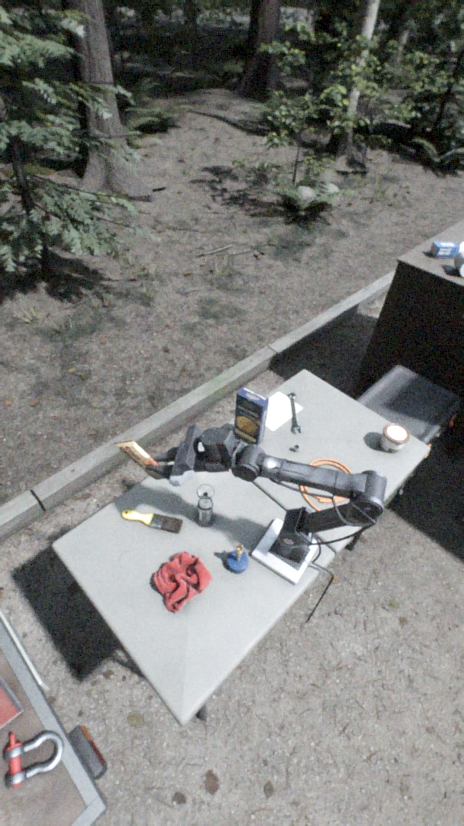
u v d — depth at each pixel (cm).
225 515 128.7
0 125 243.7
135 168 323.9
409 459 146.7
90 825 91.0
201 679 98.5
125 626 105.8
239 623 107.3
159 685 97.3
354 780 143.8
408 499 223.5
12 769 93.6
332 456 146.3
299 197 440.1
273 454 145.9
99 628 174.0
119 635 104.4
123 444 100.9
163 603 110.0
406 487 228.8
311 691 161.4
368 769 146.0
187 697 95.9
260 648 170.8
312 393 168.3
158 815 136.0
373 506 85.5
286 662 167.9
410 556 201.2
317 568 118.2
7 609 177.7
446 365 220.5
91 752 103.0
